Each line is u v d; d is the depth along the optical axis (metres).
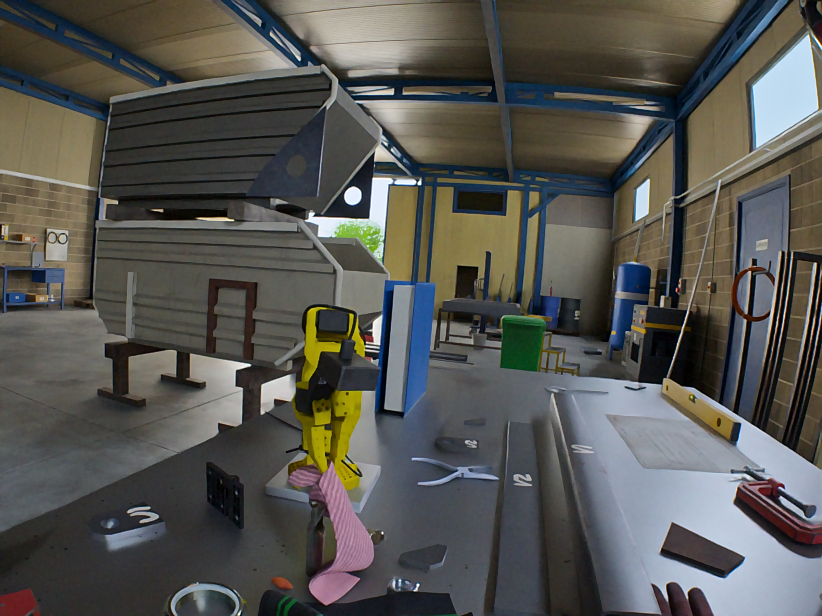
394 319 1.108
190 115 3.181
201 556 0.472
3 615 0.284
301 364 3.836
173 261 3.245
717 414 1.070
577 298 13.303
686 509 0.635
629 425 1.110
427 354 1.330
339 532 0.447
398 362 1.110
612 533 0.471
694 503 0.654
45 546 0.420
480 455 0.879
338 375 0.401
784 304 2.265
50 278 8.587
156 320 3.329
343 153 3.574
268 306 3.058
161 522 0.511
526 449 0.895
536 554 0.515
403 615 0.404
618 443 0.970
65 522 0.477
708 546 0.509
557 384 1.594
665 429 1.076
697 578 0.449
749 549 0.495
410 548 0.540
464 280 15.215
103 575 0.400
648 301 7.998
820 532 0.466
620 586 0.369
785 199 3.575
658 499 0.679
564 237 13.337
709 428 1.081
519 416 1.167
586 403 1.335
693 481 0.745
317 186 2.911
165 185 3.306
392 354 1.113
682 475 0.776
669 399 1.421
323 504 0.464
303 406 0.473
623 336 8.013
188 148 3.237
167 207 3.509
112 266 3.484
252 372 3.108
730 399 4.545
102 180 3.469
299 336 3.000
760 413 2.401
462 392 1.397
